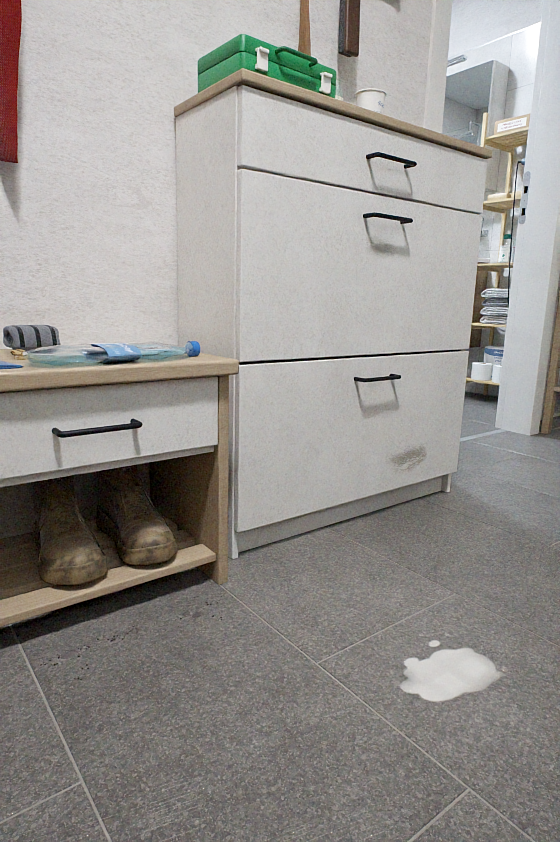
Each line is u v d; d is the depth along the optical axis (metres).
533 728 0.752
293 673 0.850
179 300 1.279
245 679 0.834
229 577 1.136
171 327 1.304
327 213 1.171
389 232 1.295
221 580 1.105
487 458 2.062
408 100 1.635
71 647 0.898
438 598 1.077
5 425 0.805
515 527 1.430
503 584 1.137
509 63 3.163
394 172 1.270
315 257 1.173
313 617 1.001
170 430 0.973
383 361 1.366
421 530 1.395
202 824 0.603
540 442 2.324
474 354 3.549
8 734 0.718
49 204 1.093
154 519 1.092
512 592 1.106
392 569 1.188
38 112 1.052
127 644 0.909
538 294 2.344
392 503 1.559
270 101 1.039
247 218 1.054
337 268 1.217
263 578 1.135
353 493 1.389
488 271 3.280
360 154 1.198
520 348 2.434
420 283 1.397
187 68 1.212
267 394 1.163
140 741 0.713
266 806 0.626
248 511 1.191
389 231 1.295
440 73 1.680
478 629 0.978
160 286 1.268
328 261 1.197
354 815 0.618
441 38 1.655
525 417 2.451
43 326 1.011
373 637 0.946
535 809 0.632
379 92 1.256
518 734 0.741
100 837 0.585
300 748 0.708
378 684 0.831
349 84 1.491
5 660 0.862
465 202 1.448
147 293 1.252
